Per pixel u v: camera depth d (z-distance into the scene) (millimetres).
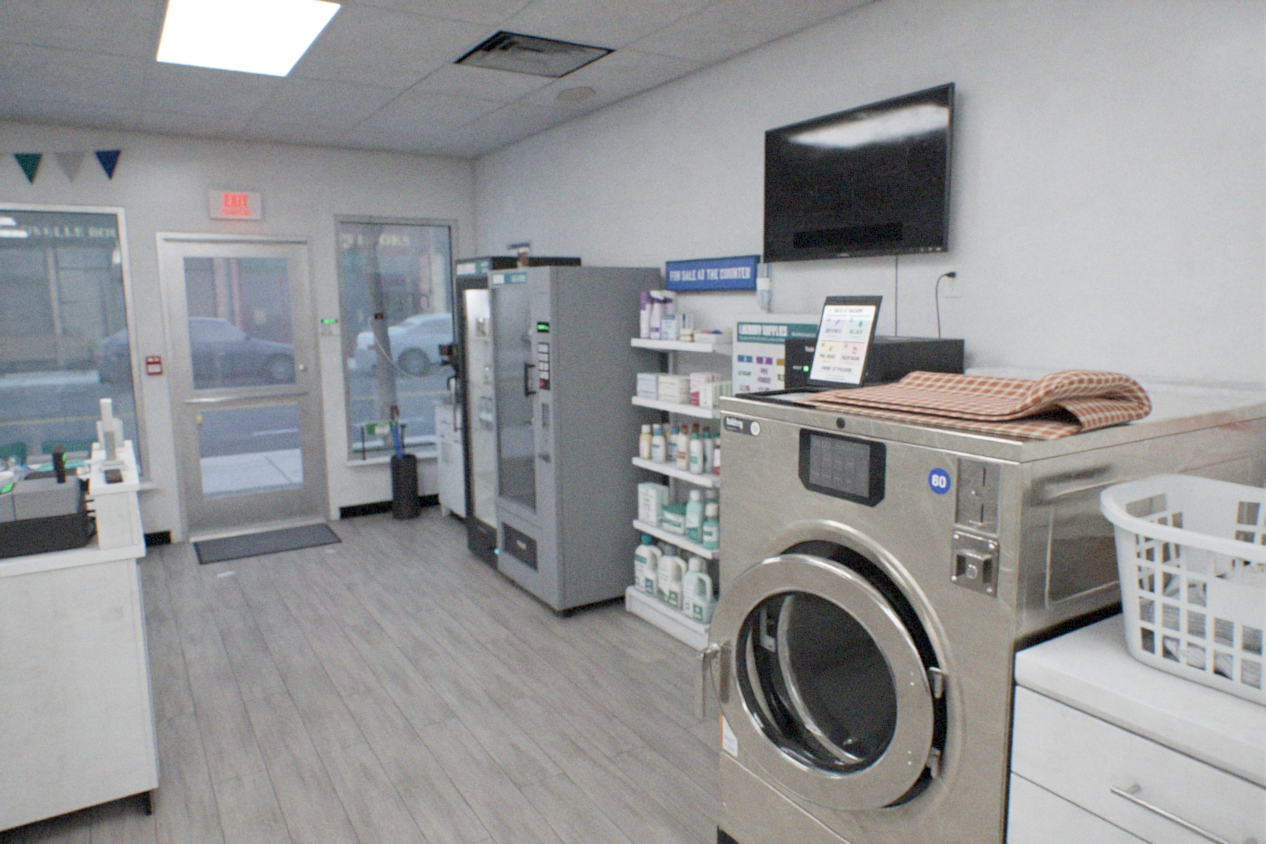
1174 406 1907
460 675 3770
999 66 2793
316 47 3694
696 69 4131
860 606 1748
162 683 3723
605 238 5059
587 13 3297
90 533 2757
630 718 3369
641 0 3158
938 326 2995
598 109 4976
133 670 2677
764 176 3689
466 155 6551
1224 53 2241
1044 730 1468
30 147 5201
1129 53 2443
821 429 1887
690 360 4374
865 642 2416
